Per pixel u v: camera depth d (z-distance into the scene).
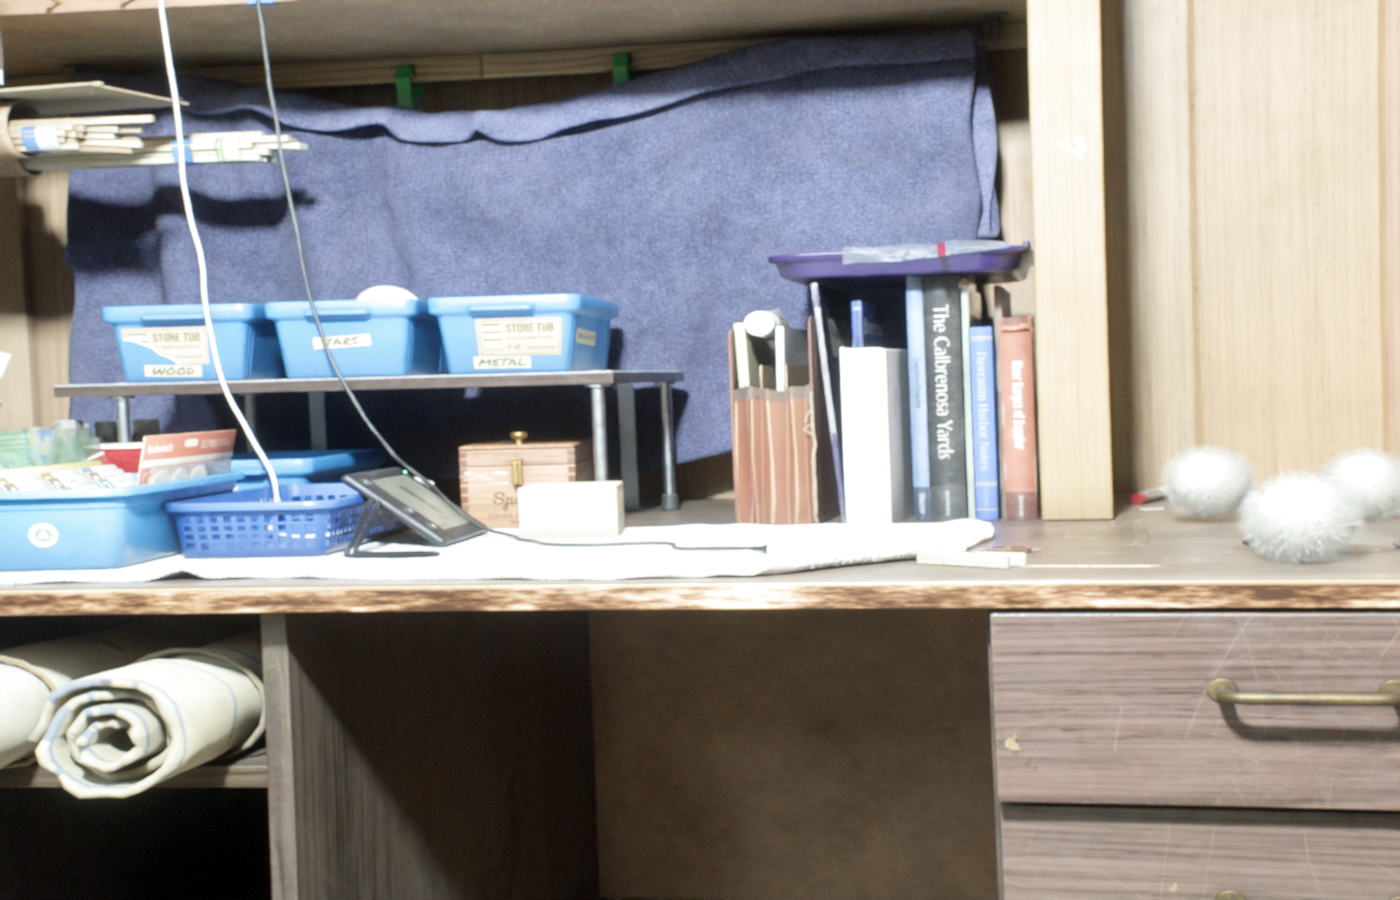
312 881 1.416
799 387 1.729
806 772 2.137
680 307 2.043
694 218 2.040
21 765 1.425
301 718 1.402
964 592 1.258
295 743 1.391
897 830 2.123
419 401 2.118
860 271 1.730
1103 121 2.095
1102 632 1.242
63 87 1.793
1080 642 1.245
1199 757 1.236
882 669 2.116
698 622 2.150
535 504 1.629
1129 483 2.111
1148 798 1.243
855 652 2.120
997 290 1.787
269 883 2.061
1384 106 2.045
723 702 2.150
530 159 2.074
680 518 1.887
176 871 1.862
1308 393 2.073
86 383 2.171
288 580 1.377
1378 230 2.052
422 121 2.088
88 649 1.514
